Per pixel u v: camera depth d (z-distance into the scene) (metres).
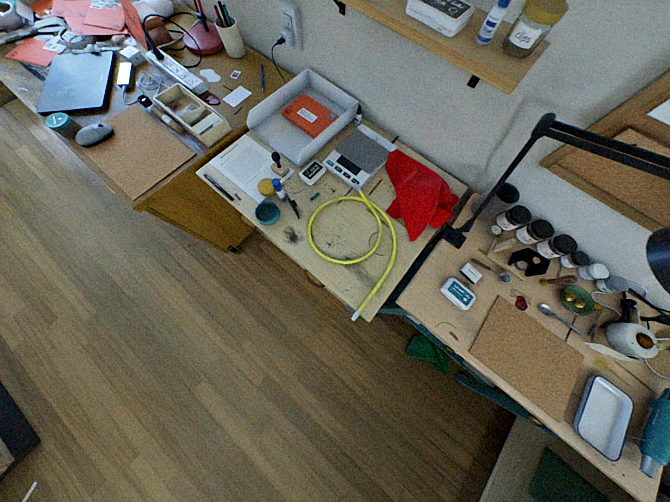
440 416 1.147
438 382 1.198
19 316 1.209
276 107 0.780
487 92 0.515
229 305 1.277
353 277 0.612
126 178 0.675
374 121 0.809
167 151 0.714
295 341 1.231
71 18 0.832
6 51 0.831
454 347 0.565
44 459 1.020
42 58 0.824
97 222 1.404
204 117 0.759
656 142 0.389
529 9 0.325
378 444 1.096
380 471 1.062
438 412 1.152
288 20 0.697
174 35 0.904
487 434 1.131
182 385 1.139
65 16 0.839
